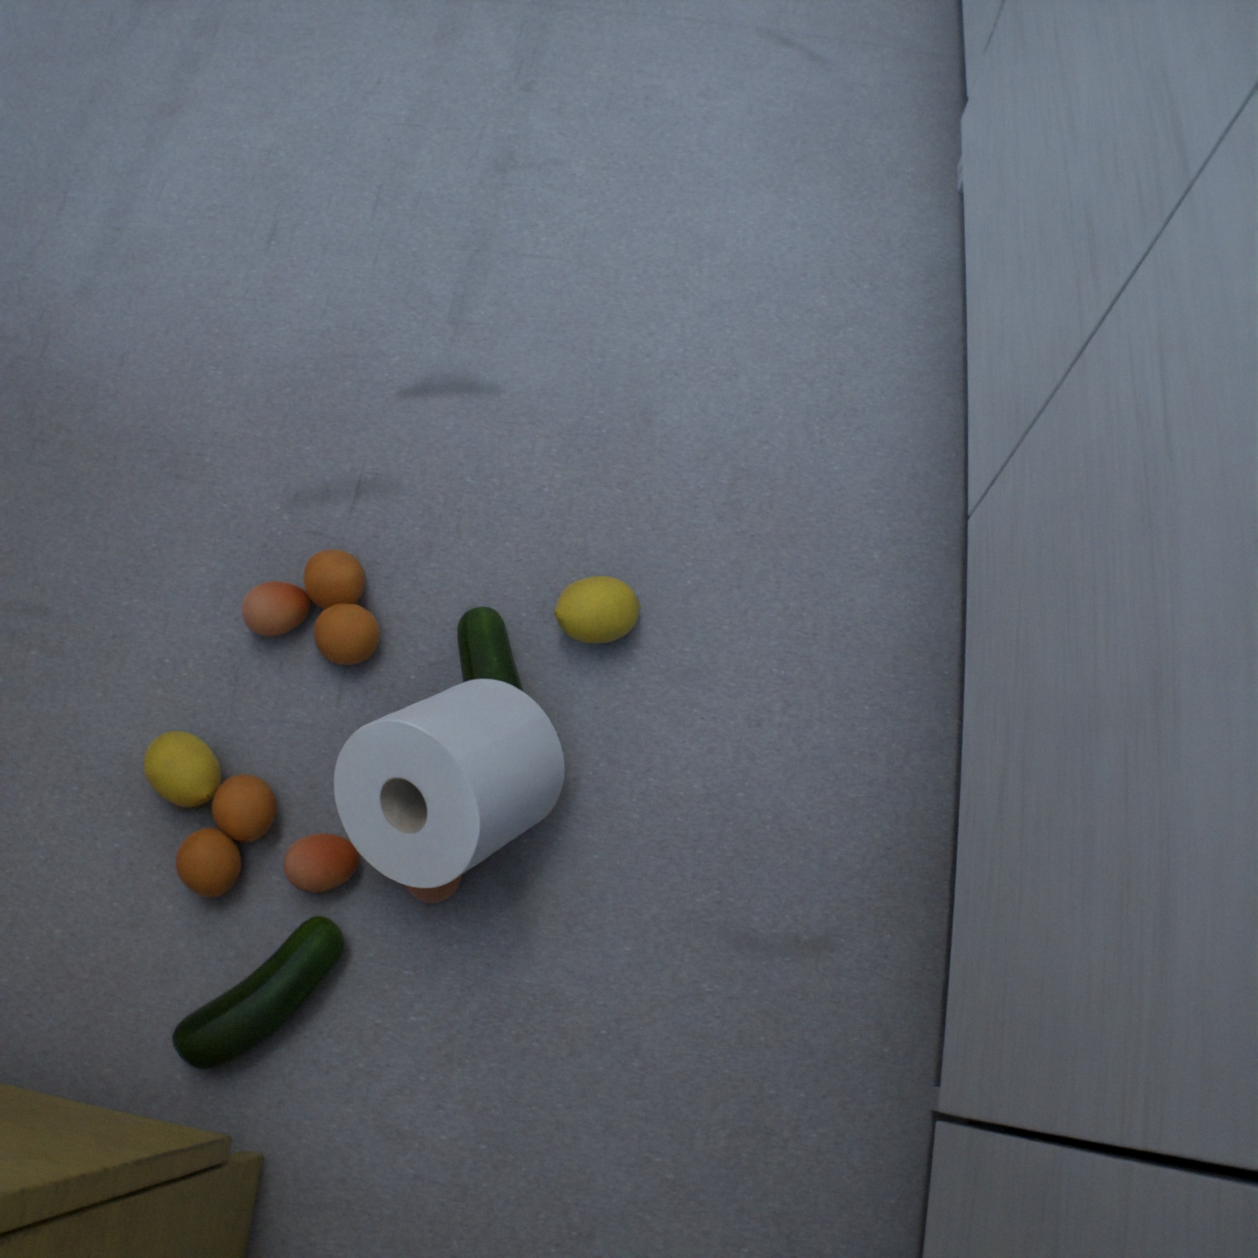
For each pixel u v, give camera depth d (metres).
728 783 0.856
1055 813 0.585
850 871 0.833
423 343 0.995
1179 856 0.437
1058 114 0.703
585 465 0.951
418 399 0.974
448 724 0.719
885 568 0.921
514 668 0.850
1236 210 0.444
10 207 1.058
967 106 0.973
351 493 0.940
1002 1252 0.539
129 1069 0.774
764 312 1.011
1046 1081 0.531
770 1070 0.781
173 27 1.152
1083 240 0.639
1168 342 0.507
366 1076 0.777
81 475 0.946
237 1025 0.745
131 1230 0.523
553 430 0.963
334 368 0.985
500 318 1.005
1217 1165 0.753
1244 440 0.424
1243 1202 0.342
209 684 0.880
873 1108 0.771
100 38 1.148
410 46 1.136
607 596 0.850
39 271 1.028
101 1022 0.785
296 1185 0.748
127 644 0.891
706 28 1.150
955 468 0.956
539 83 1.115
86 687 0.877
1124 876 0.487
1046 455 0.676
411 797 0.760
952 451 0.962
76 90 1.118
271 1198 0.745
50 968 0.798
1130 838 0.487
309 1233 0.737
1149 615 0.500
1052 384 0.677
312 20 1.153
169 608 0.902
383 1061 0.781
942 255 1.040
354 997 0.797
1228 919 0.389
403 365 0.986
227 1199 0.679
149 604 0.903
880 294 1.021
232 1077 0.774
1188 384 0.482
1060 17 0.710
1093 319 0.613
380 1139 0.761
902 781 0.858
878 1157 0.759
